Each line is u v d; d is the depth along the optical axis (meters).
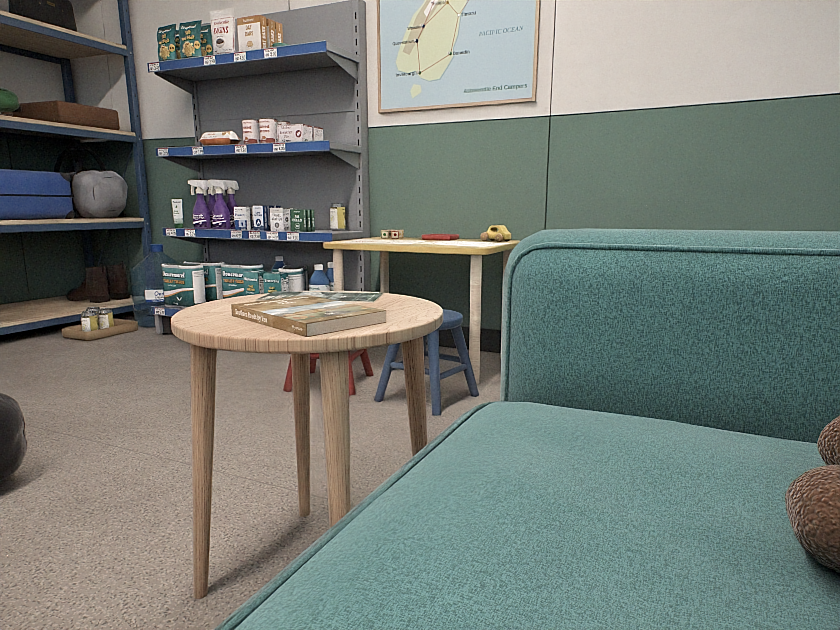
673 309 0.582
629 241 0.610
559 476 0.423
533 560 0.332
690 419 0.593
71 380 2.140
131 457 1.497
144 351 2.548
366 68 2.556
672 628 0.289
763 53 1.950
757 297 0.550
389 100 2.534
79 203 3.012
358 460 1.471
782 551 0.347
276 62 2.511
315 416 1.772
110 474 1.406
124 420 1.748
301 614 0.294
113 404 1.886
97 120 2.982
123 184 3.114
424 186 2.541
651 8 2.065
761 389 0.562
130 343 2.691
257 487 1.335
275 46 2.423
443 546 0.337
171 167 3.154
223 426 1.697
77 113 2.891
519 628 0.279
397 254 2.654
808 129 1.932
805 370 0.543
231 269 2.774
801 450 0.482
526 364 0.659
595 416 0.548
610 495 0.405
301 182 2.748
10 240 3.139
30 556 1.090
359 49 2.497
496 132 2.367
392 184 2.606
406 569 0.320
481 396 1.954
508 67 2.295
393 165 2.588
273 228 2.584
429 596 0.299
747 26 1.957
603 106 2.180
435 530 0.353
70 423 1.729
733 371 0.569
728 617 0.295
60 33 2.769
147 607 0.950
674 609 0.302
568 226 2.306
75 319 2.930
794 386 0.550
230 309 0.954
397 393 1.984
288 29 2.641
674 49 2.055
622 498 0.403
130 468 1.436
